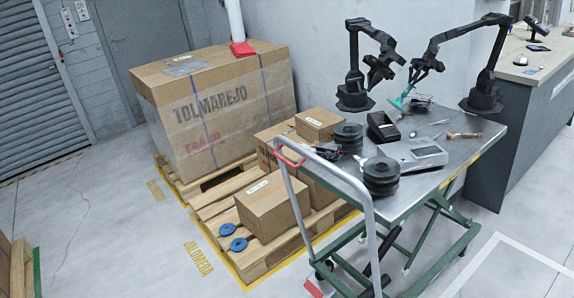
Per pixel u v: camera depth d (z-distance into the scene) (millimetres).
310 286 1556
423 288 1443
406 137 1395
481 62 1667
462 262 1734
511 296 1513
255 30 3067
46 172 3101
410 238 1929
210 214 2094
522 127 1669
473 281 1622
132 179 2819
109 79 3449
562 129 2764
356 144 1332
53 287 1837
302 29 2499
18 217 2486
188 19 3758
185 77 2116
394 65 1938
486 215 2008
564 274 1557
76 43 3117
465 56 1561
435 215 1477
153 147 3301
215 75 2243
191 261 1953
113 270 1935
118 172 2948
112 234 2223
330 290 1688
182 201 2472
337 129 1369
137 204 2499
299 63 2711
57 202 2625
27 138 3072
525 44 2025
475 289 1581
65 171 3074
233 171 2759
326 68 2456
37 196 2735
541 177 2247
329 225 2048
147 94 2175
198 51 2730
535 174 2284
